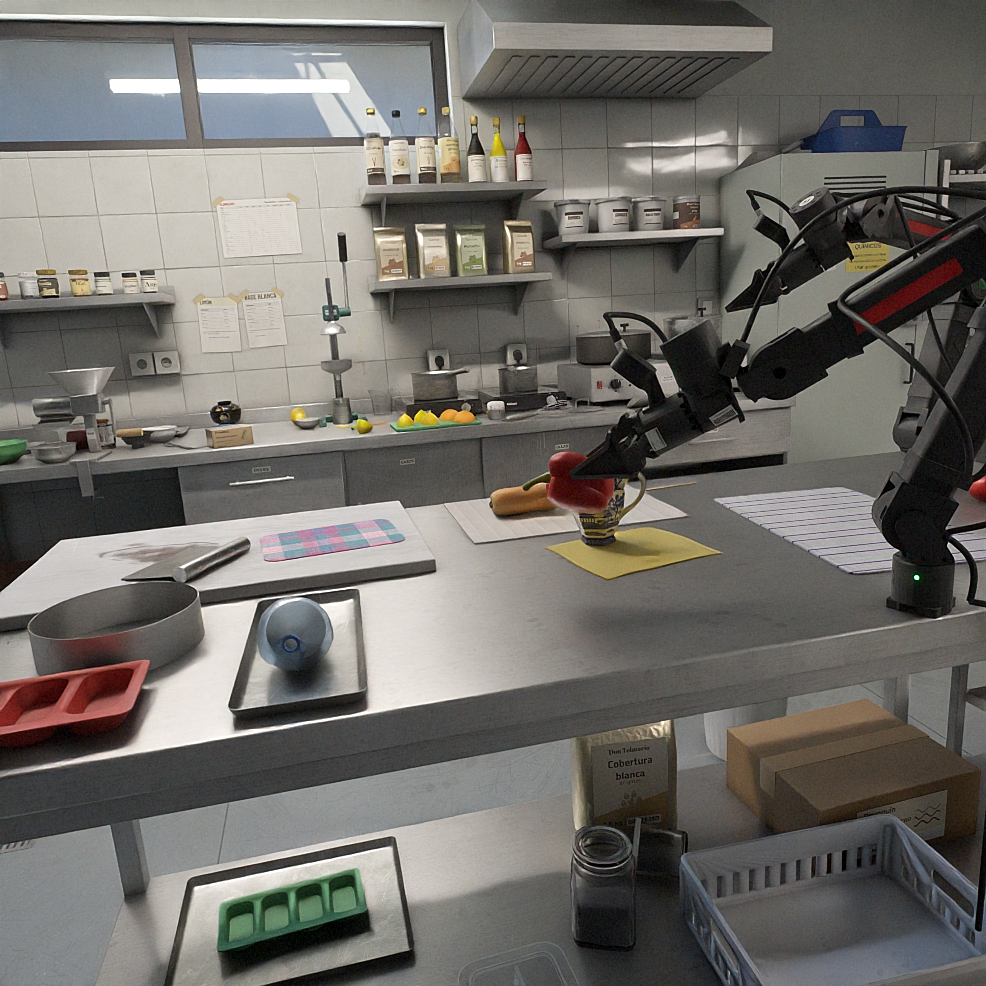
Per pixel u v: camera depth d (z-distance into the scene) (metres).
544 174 3.180
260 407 3.110
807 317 3.067
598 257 3.303
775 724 1.630
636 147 3.247
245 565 1.116
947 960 1.184
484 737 0.781
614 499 1.137
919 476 0.806
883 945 1.219
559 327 3.327
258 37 2.900
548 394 2.917
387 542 1.181
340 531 1.264
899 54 3.434
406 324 3.176
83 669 0.783
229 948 1.271
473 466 2.683
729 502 1.358
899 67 3.447
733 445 2.876
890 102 3.466
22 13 2.666
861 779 1.425
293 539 1.234
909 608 0.847
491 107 3.079
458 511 1.424
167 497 3.098
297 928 1.305
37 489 2.981
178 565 1.111
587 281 3.314
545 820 1.586
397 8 2.932
